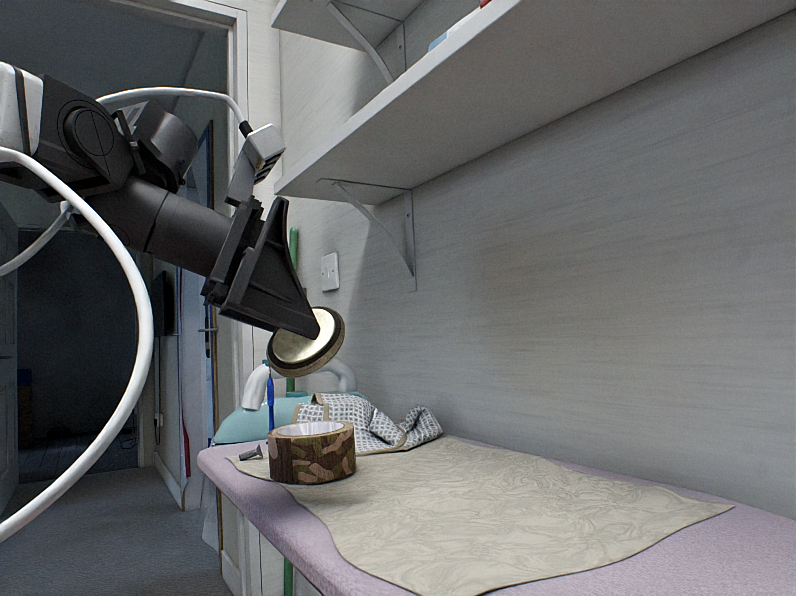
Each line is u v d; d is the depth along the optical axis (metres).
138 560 2.454
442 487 0.538
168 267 3.694
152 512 3.171
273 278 0.437
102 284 6.312
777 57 0.447
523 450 0.720
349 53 1.182
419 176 0.883
